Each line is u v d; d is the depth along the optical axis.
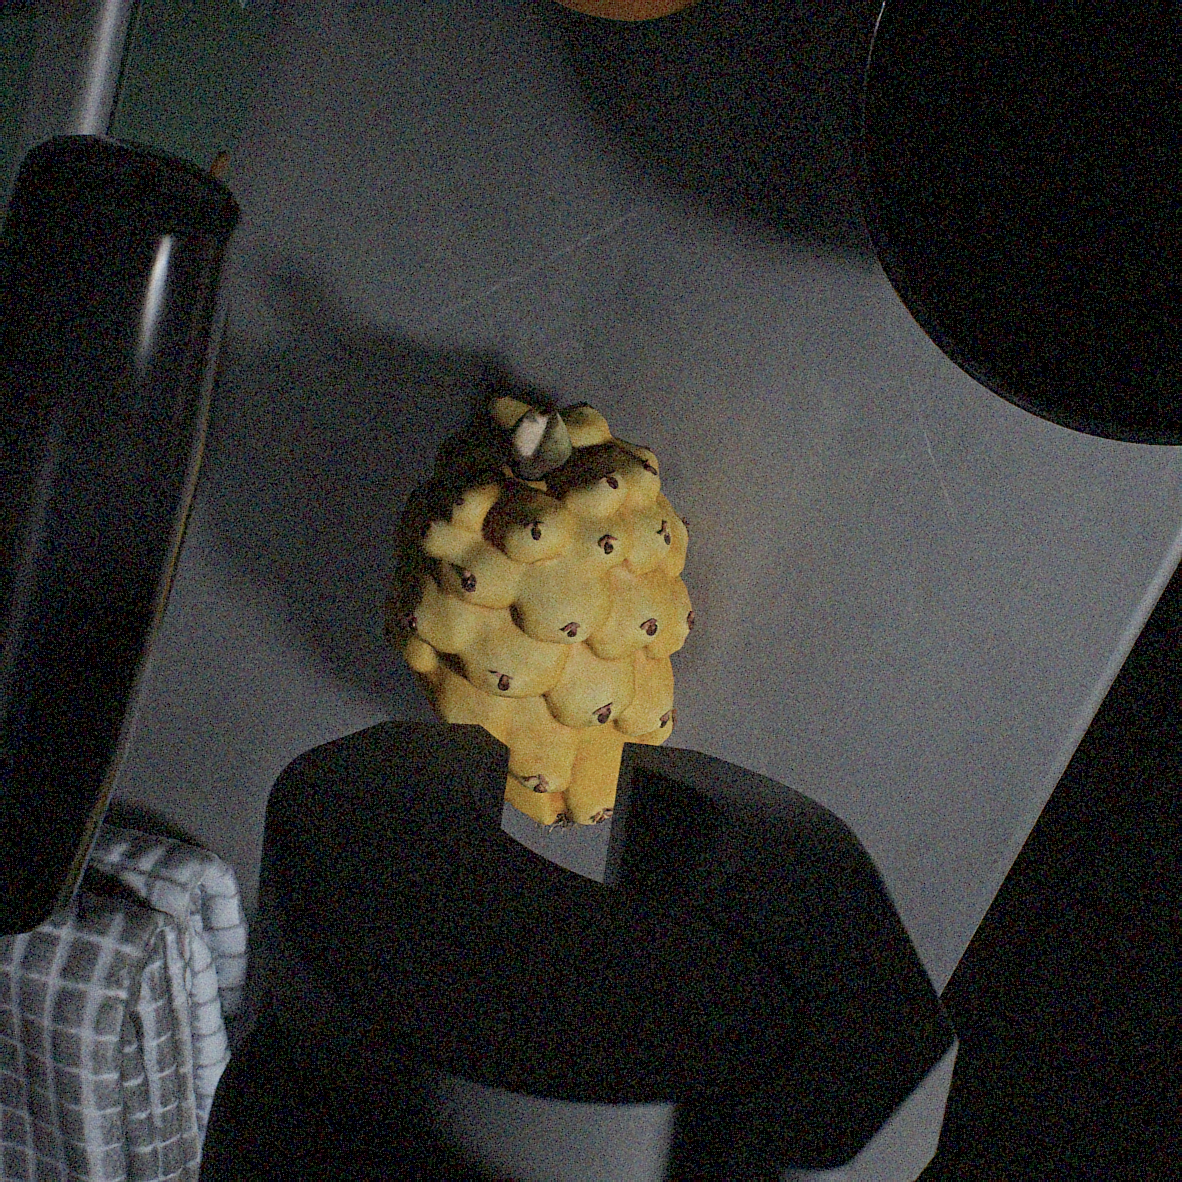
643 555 0.377
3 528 0.196
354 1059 0.153
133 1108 0.455
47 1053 0.443
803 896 0.189
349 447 0.444
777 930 0.179
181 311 0.190
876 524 0.415
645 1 0.343
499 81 0.402
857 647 0.426
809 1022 0.162
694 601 0.434
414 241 0.421
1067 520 0.402
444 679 0.388
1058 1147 1.498
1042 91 0.358
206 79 0.372
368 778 0.207
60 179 0.183
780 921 0.182
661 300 0.410
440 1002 0.156
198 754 0.489
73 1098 0.443
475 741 0.239
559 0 0.351
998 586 0.412
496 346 0.424
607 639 0.376
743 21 0.384
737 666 0.437
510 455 0.372
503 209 0.412
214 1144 0.155
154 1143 0.463
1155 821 1.375
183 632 0.476
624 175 0.402
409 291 0.426
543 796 0.412
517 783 0.409
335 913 0.170
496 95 0.404
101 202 0.182
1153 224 0.361
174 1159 0.474
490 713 0.386
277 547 0.459
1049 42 0.354
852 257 0.395
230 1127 0.155
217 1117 0.158
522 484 0.377
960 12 0.346
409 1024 0.151
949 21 0.346
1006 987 1.462
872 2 0.313
